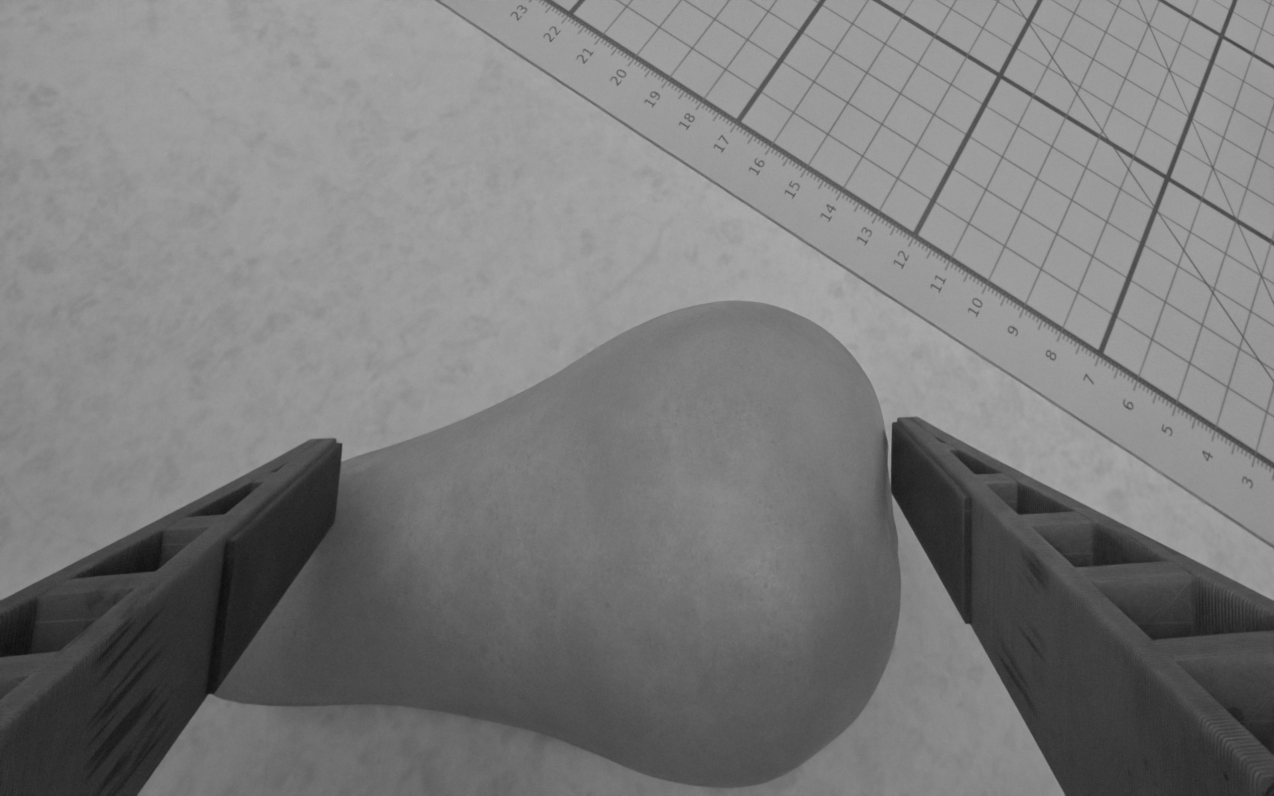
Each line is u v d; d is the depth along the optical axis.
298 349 0.176
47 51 0.195
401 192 0.194
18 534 0.156
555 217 0.197
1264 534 0.190
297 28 0.207
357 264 0.186
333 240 0.187
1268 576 0.188
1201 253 0.218
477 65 0.210
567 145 0.205
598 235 0.197
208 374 0.172
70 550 0.157
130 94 0.194
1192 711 0.070
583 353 0.185
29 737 0.069
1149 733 0.075
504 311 0.186
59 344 0.170
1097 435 0.196
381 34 0.210
